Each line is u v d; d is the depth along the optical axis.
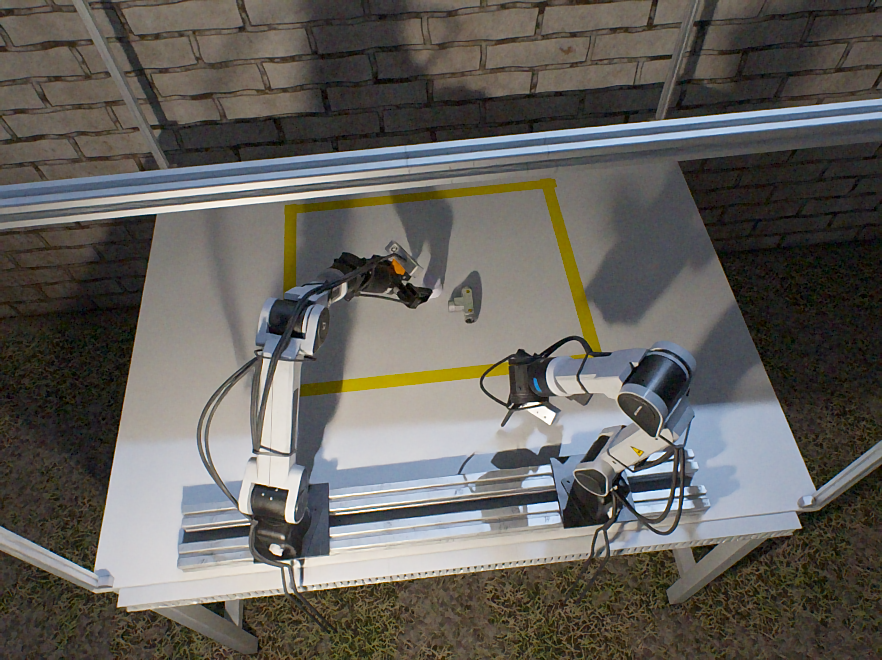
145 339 1.439
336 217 1.612
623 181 1.643
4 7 1.605
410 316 1.447
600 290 1.467
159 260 1.559
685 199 1.603
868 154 2.271
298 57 1.782
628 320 1.421
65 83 1.788
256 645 1.915
